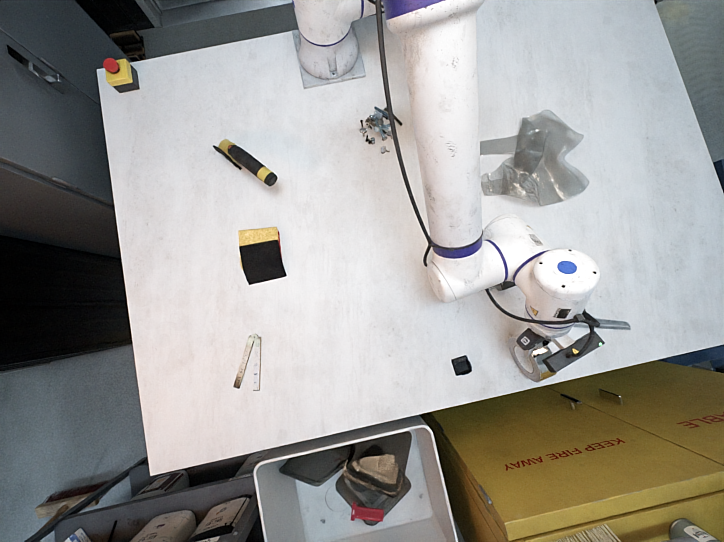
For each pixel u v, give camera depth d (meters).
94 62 1.174
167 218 0.971
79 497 1.620
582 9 1.054
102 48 1.238
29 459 1.746
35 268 1.255
